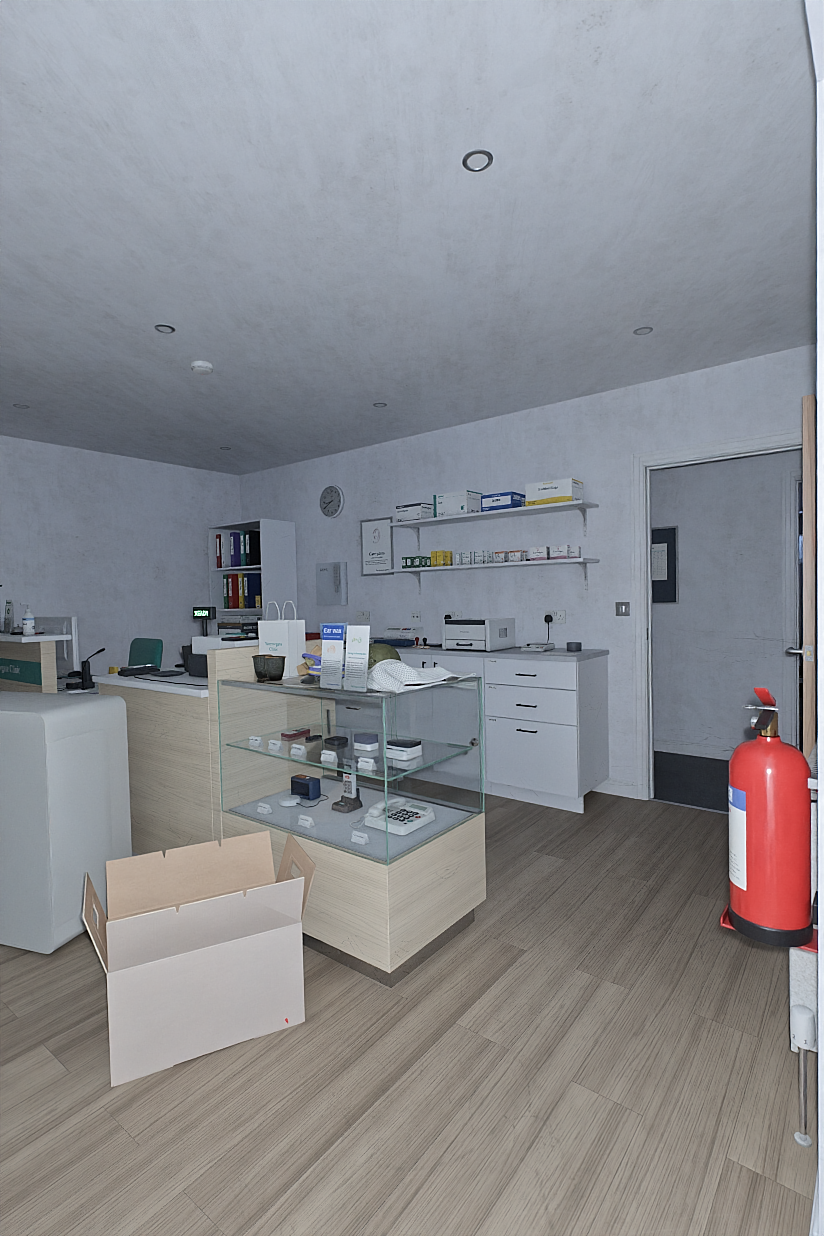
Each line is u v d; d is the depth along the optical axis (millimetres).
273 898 1724
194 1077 1611
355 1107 1504
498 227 2042
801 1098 1375
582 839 3108
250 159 1701
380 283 2389
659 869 2753
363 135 1623
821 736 1059
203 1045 1682
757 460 4313
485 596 4316
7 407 3776
